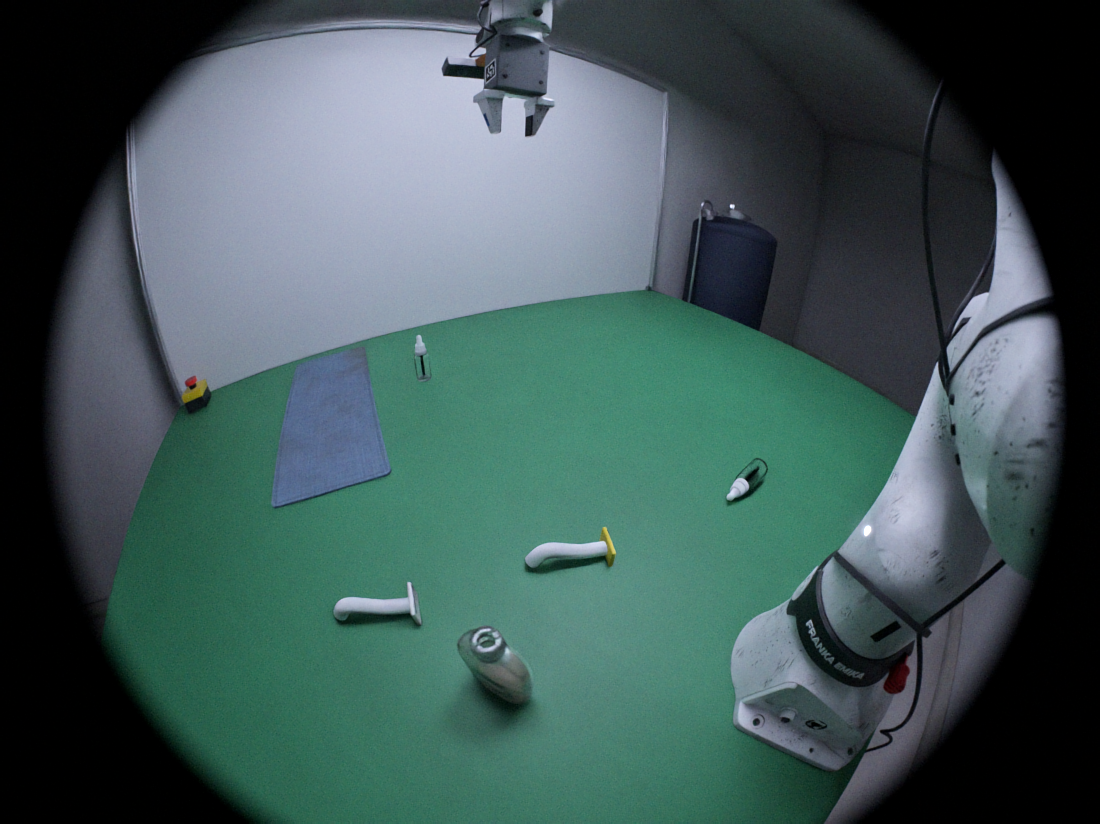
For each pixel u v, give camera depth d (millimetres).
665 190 1355
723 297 1333
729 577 352
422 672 253
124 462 515
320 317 805
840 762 123
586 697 245
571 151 974
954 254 1401
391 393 672
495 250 1028
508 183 928
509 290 1130
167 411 612
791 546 380
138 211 300
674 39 894
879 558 136
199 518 337
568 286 1261
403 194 775
